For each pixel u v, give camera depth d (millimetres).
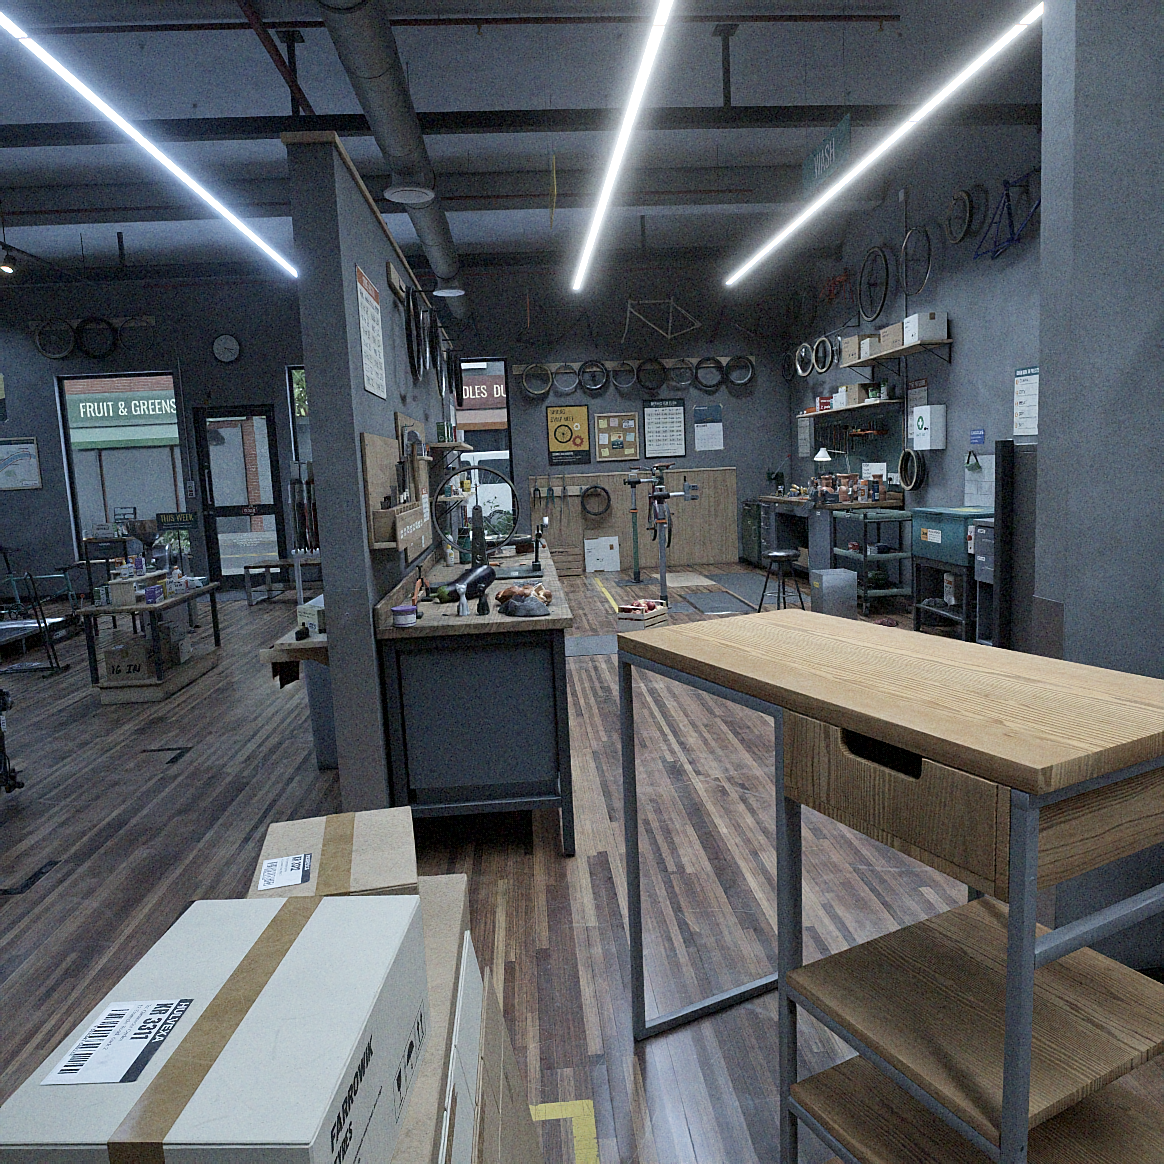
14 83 5529
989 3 4484
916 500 7737
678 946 2446
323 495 2746
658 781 3724
